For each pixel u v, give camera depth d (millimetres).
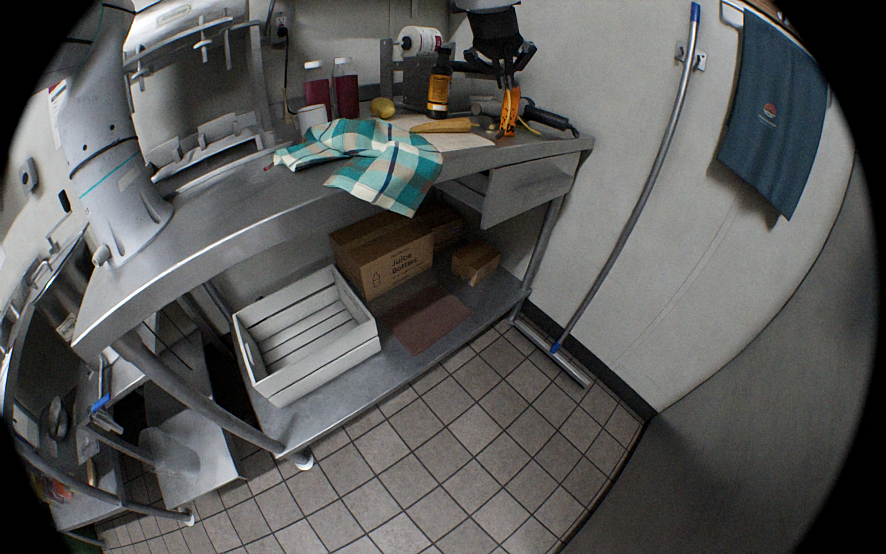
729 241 450
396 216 1150
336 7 531
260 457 797
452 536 674
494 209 552
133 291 181
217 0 202
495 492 784
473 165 425
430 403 1020
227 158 404
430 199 1432
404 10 658
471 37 766
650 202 628
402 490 785
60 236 262
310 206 293
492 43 313
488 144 442
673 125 428
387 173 331
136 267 207
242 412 908
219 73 468
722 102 291
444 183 625
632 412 961
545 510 722
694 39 232
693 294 609
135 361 228
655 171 532
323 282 950
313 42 589
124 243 204
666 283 684
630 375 934
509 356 1174
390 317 1006
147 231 233
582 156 743
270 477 751
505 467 848
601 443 882
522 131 554
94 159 116
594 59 517
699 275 572
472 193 570
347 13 569
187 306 760
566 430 935
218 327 1003
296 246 1079
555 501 742
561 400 1027
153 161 325
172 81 371
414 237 1051
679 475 412
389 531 678
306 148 386
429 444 908
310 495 734
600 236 831
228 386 975
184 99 441
